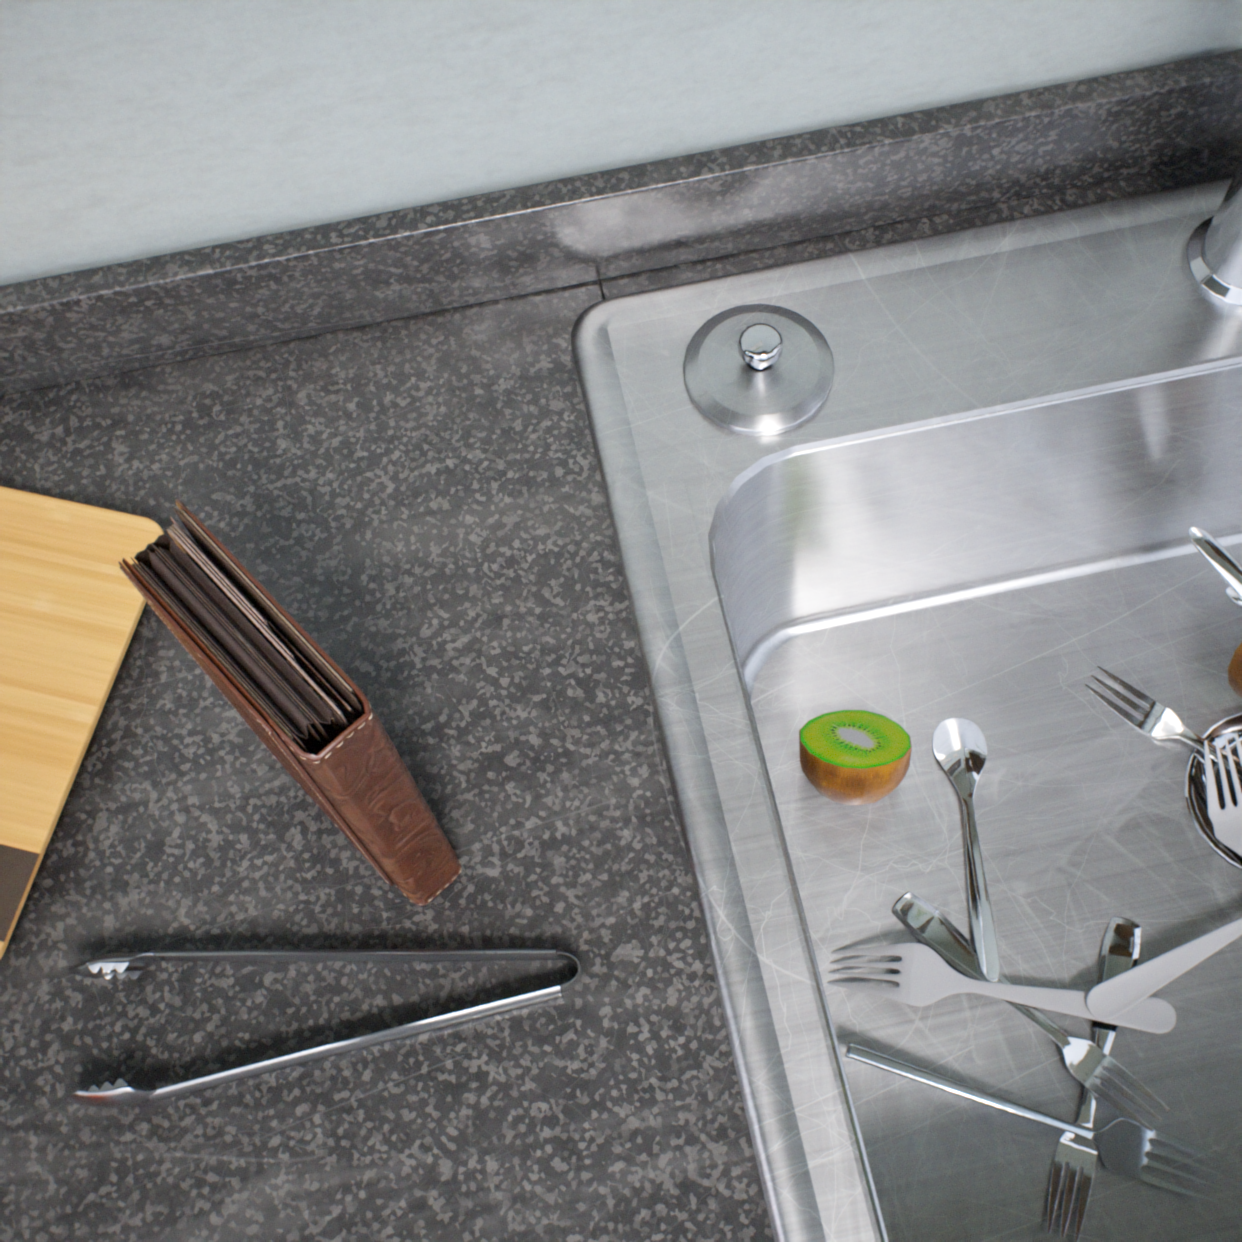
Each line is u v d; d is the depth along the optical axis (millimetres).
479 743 625
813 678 812
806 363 679
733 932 587
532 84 616
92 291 648
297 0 553
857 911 762
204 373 701
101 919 602
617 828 609
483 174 658
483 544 661
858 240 716
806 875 771
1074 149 695
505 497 670
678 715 623
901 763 748
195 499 675
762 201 683
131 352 689
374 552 661
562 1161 560
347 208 660
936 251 707
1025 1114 708
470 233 661
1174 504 790
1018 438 699
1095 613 821
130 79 571
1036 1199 707
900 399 679
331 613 651
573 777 618
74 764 607
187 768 626
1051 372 681
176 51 563
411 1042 579
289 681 441
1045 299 697
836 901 765
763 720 804
